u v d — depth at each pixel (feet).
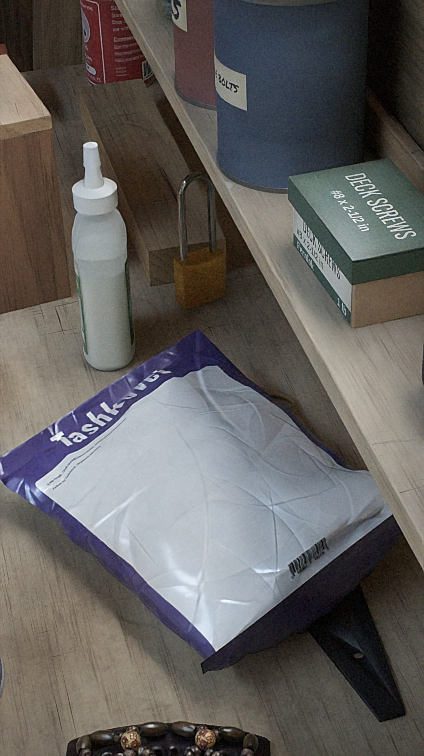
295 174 2.821
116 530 2.782
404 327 2.438
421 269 2.397
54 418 3.312
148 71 4.796
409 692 2.595
